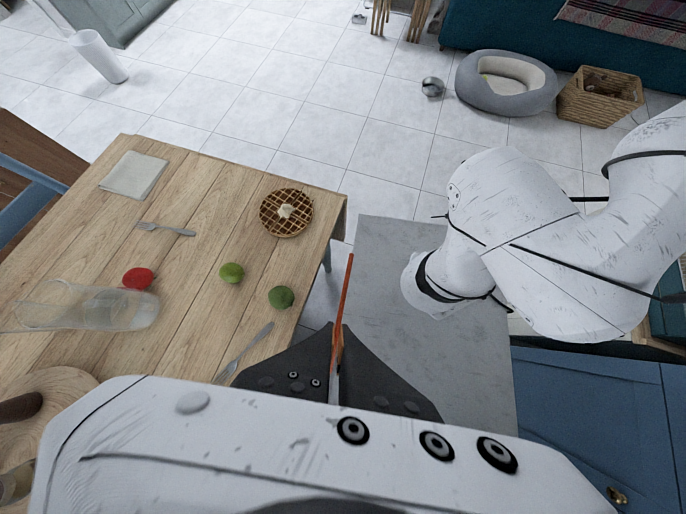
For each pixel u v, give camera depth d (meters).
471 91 1.819
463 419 0.484
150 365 0.548
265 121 1.859
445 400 0.496
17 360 0.549
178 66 2.093
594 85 1.759
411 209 1.577
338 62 2.135
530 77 1.895
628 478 0.587
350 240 1.490
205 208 0.703
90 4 1.859
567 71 2.031
